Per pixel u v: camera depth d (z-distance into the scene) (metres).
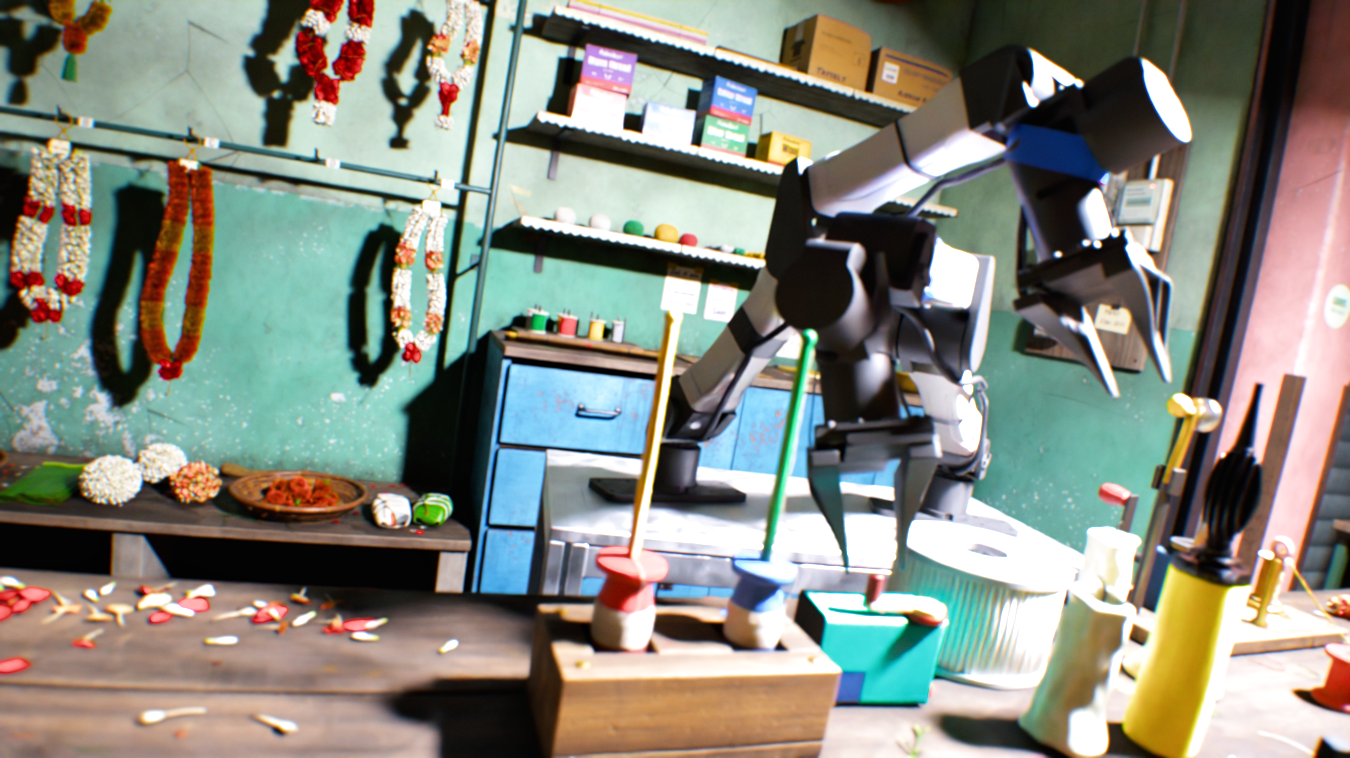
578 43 2.230
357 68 1.885
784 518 0.927
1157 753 0.502
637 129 2.374
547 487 0.925
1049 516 2.128
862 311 0.505
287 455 2.204
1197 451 1.725
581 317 2.421
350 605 0.551
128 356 2.020
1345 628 0.852
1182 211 1.833
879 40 2.588
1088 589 0.514
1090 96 0.525
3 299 1.891
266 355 2.139
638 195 2.412
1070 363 2.124
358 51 1.868
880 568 0.837
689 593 2.178
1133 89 0.490
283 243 2.104
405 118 2.151
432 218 2.009
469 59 1.965
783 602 0.699
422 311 2.261
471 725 0.430
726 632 0.466
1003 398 2.359
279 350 2.148
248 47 1.986
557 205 2.336
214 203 2.027
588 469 1.016
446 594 0.599
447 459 2.360
